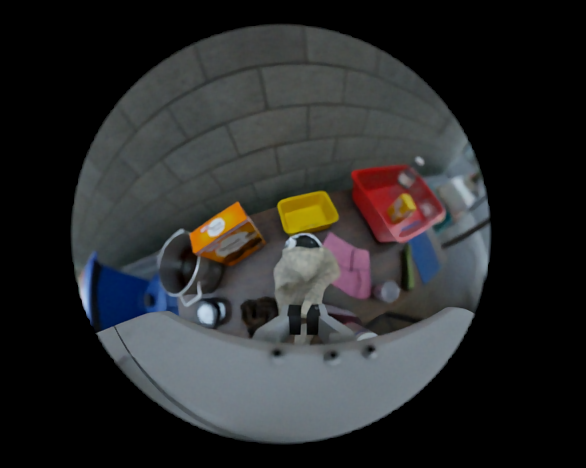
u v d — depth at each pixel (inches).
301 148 27.39
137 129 9.46
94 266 8.10
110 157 8.83
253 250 15.83
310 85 13.65
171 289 11.26
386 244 14.00
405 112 15.78
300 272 9.22
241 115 17.18
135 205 23.15
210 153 22.18
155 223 33.25
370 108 17.47
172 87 7.25
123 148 10.06
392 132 23.31
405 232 12.93
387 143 27.55
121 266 48.26
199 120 15.10
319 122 21.46
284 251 9.87
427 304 24.48
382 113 18.10
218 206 38.23
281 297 6.35
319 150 28.80
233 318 12.89
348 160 33.58
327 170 36.19
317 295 3.51
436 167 40.36
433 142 23.19
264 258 15.67
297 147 26.92
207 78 8.82
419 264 11.67
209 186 30.09
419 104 11.19
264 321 11.60
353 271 13.35
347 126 22.67
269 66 9.65
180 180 24.81
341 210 17.08
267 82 12.43
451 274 24.52
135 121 7.91
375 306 11.21
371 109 17.64
